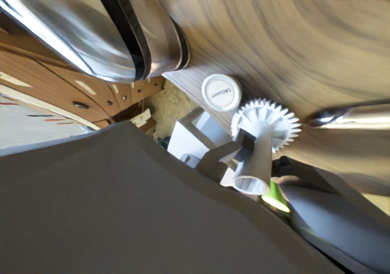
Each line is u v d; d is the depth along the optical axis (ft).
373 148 0.246
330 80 0.205
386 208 0.270
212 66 0.319
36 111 2.855
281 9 0.194
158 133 6.662
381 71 0.194
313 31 0.190
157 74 0.295
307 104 0.229
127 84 1.868
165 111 4.576
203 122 2.916
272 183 0.303
